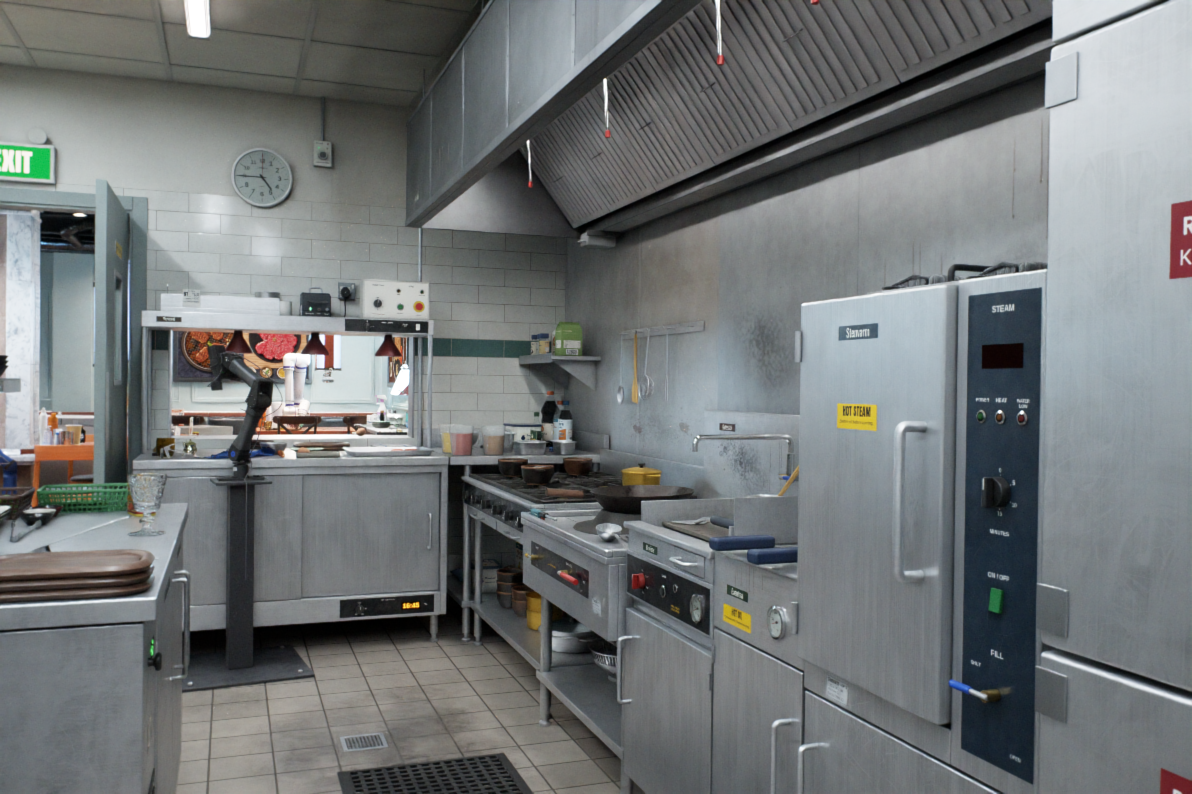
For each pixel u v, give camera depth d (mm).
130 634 1715
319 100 5340
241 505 4345
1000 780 1486
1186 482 1120
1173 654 1134
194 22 4044
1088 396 1249
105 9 4108
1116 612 1207
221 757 3358
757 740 2168
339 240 5385
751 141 3345
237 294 5213
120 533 2428
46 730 1673
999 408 1494
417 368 5538
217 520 4517
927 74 2759
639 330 4745
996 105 2547
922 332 1628
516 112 2987
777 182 3566
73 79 4939
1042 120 2402
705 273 4108
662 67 3485
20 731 1660
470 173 3610
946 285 1582
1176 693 1140
